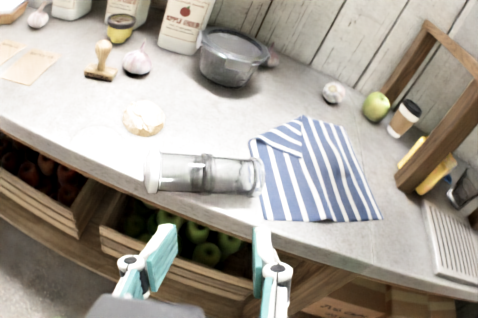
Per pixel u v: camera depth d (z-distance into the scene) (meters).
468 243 0.558
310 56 0.823
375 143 0.687
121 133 0.426
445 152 0.505
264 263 0.175
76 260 0.772
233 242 0.859
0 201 0.754
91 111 0.431
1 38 0.462
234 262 0.967
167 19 0.568
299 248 0.430
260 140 0.525
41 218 0.799
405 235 0.510
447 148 0.498
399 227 0.518
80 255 0.788
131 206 0.958
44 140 0.371
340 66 0.826
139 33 0.640
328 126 0.645
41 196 0.688
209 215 0.410
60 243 0.781
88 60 0.510
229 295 0.860
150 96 0.503
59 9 0.561
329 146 0.590
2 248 0.818
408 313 0.919
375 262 0.439
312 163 0.539
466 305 1.095
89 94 0.453
